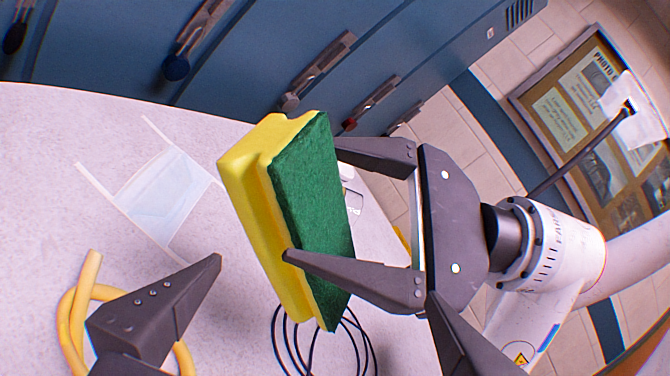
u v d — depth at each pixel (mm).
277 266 199
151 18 360
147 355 76
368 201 807
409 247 1254
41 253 172
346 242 233
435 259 181
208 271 131
